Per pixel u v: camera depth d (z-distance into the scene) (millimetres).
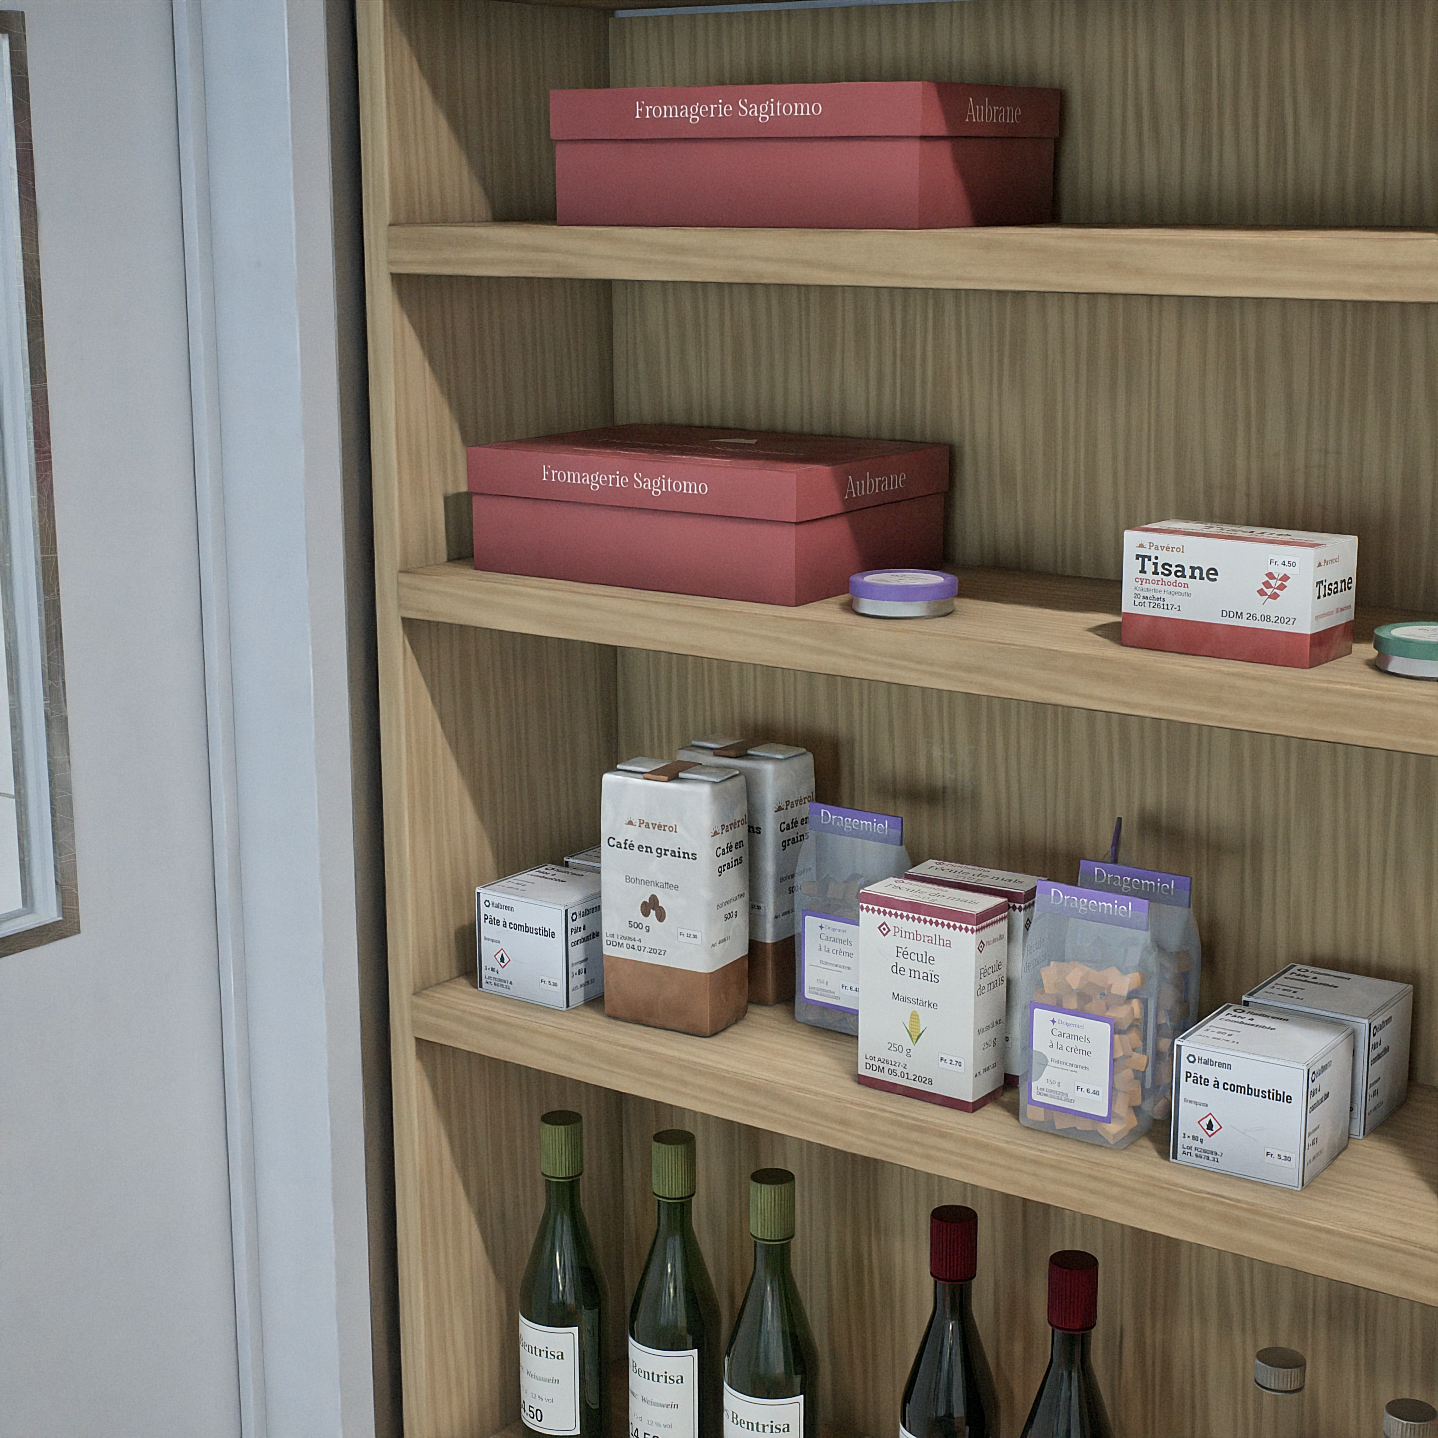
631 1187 2248
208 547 1924
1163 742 1855
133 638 1891
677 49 2001
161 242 1866
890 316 1928
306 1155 2005
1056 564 1881
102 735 1878
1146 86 1771
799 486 1725
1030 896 1756
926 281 1592
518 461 1862
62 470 1817
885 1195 2081
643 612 1775
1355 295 1429
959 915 1704
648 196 1750
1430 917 1756
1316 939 1811
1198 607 1559
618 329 2085
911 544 1863
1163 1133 1691
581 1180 2201
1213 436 1788
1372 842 1772
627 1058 1859
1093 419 1842
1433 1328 1810
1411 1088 1772
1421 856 1752
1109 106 1790
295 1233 2029
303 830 1940
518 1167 2125
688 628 1754
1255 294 1464
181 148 1865
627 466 1804
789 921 1948
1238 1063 1602
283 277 1847
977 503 1912
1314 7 1690
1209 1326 1920
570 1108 2175
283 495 1887
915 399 1928
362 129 1856
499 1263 2120
